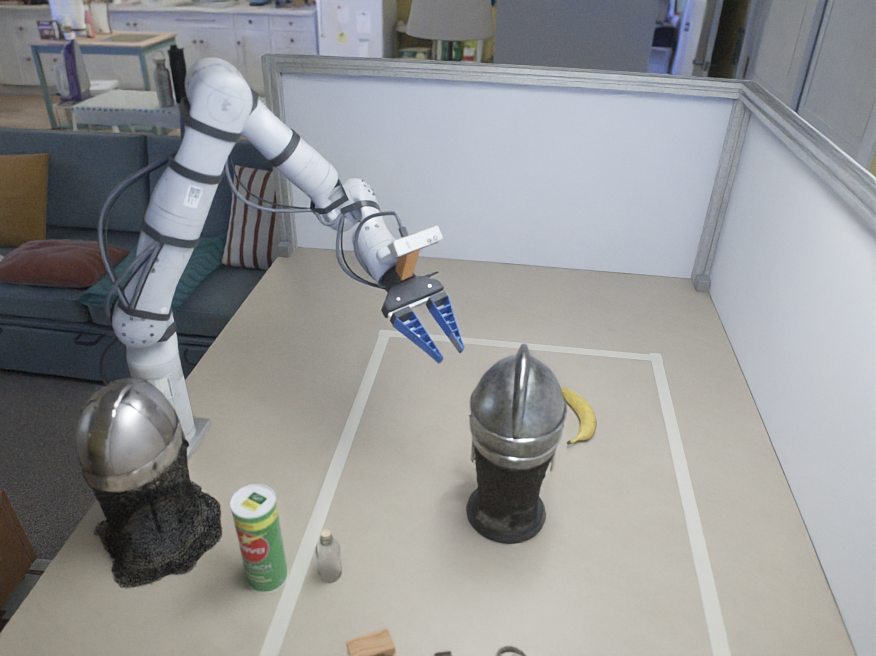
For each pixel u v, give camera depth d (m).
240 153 2.740
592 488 1.267
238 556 1.113
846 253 1.137
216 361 1.584
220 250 2.740
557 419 1.022
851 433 1.067
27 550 1.910
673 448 1.366
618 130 1.797
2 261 2.543
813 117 2.913
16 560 1.862
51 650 0.955
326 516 1.193
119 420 0.949
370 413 1.438
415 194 1.973
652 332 1.741
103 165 2.834
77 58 3.140
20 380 2.777
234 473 1.276
